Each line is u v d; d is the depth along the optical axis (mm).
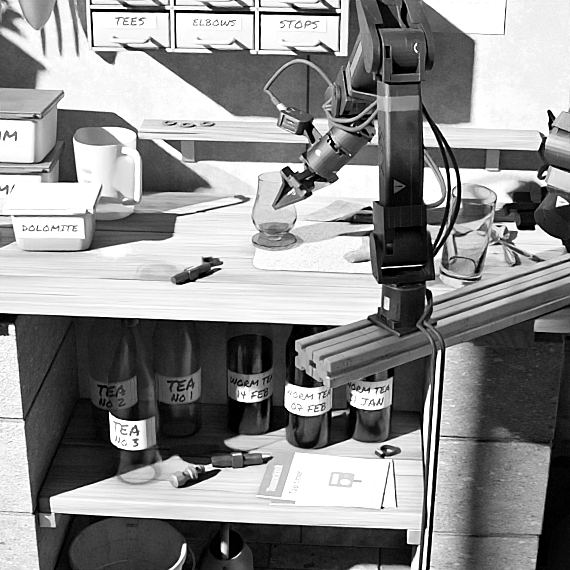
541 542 2699
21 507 2166
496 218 2288
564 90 2305
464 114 2336
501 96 2318
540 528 2116
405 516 2147
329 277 2046
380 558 2697
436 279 2042
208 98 2355
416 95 1717
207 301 1963
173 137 2321
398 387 2570
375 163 2385
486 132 2318
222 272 2061
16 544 2202
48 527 2275
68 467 2268
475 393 2021
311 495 2185
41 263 2089
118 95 2364
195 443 2348
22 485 2148
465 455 2068
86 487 2210
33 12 2220
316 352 1722
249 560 2485
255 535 2737
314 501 2169
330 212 2293
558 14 2251
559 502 2656
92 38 2154
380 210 1751
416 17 1729
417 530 2158
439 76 2311
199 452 2312
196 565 2665
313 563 2669
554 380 2003
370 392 2303
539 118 2330
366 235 2186
